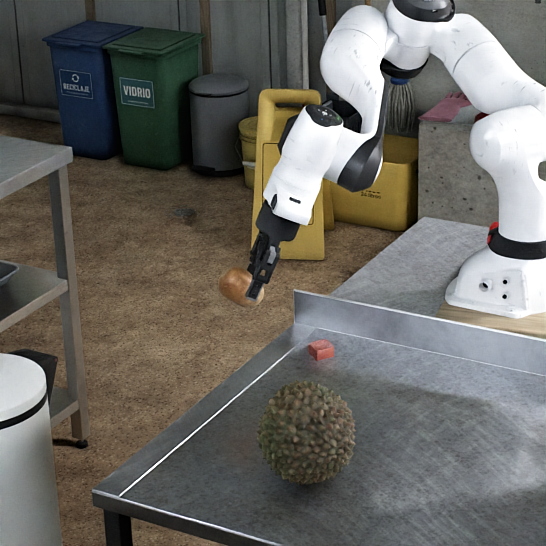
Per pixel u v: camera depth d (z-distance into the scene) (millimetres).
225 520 2328
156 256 5598
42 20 6984
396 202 5694
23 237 5806
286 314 5110
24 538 3443
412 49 2952
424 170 5566
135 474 2457
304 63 6243
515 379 2718
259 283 2686
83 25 6627
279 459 2357
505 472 2430
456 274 3146
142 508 2377
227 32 6516
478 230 3360
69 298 4142
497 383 2706
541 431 2546
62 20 6928
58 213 4052
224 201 6091
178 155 6492
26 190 6275
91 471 4217
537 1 5484
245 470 2460
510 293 2927
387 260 3223
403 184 5660
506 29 5819
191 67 6438
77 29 6567
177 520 2349
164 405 4554
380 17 2922
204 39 6497
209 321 5078
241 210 5996
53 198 4042
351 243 5655
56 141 6840
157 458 2501
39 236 5811
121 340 4966
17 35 7094
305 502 2368
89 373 4759
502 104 2904
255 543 2286
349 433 2374
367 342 2871
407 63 2984
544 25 5739
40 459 3425
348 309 2883
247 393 2700
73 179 6379
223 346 4904
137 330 5031
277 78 6475
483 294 2957
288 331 2922
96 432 4416
